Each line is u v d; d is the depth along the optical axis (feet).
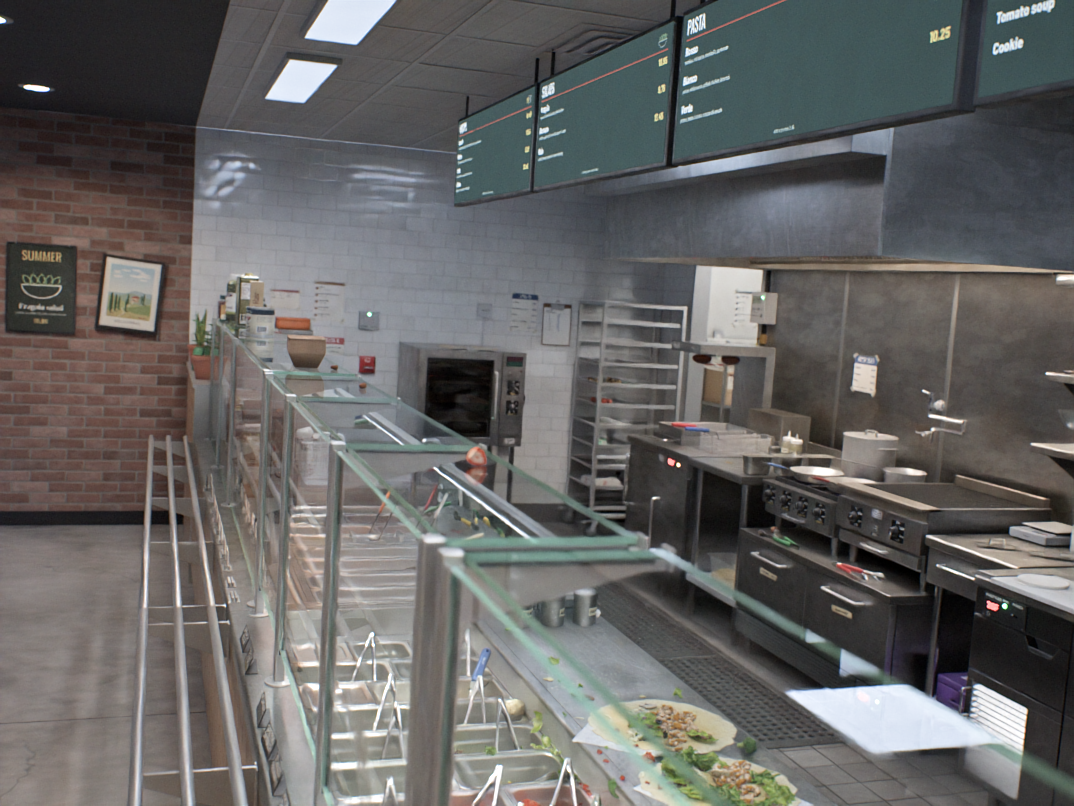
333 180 26.008
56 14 14.292
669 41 10.975
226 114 22.625
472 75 16.660
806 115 8.601
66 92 21.011
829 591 16.205
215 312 25.533
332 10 12.715
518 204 27.466
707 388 29.303
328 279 26.241
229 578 11.415
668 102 10.965
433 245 26.926
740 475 19.034
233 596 10.799
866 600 15.611
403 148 26.424
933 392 18.524
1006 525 15.576
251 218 25.541
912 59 7.400
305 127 23.892
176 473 17.988
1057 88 6.196
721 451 21.760
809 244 15.645
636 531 23.179
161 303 25.153
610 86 12.394
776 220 16.500
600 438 27.579
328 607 6.265
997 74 6.641
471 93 18.246
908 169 14.147
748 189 17.312
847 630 16.016
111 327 24.778
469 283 27.317
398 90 18.406
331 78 17.722
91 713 14.778
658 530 22.014
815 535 18.732
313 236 26.016
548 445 28.470
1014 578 12.802
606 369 28.719
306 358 11.059
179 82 19.018
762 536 18.294
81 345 24.730
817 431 22.051
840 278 21.449
